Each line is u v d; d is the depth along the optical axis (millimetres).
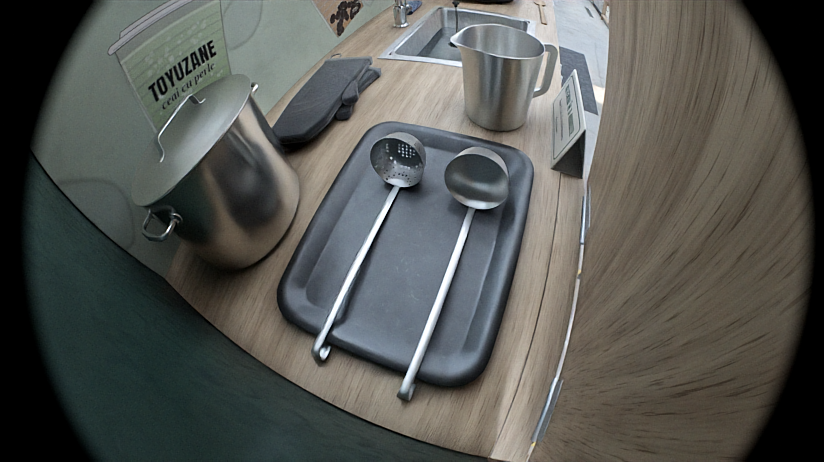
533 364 333
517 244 390
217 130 265
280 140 513
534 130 520
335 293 397
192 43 324
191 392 122
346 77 583
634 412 88
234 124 280
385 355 337
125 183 294
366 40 767
